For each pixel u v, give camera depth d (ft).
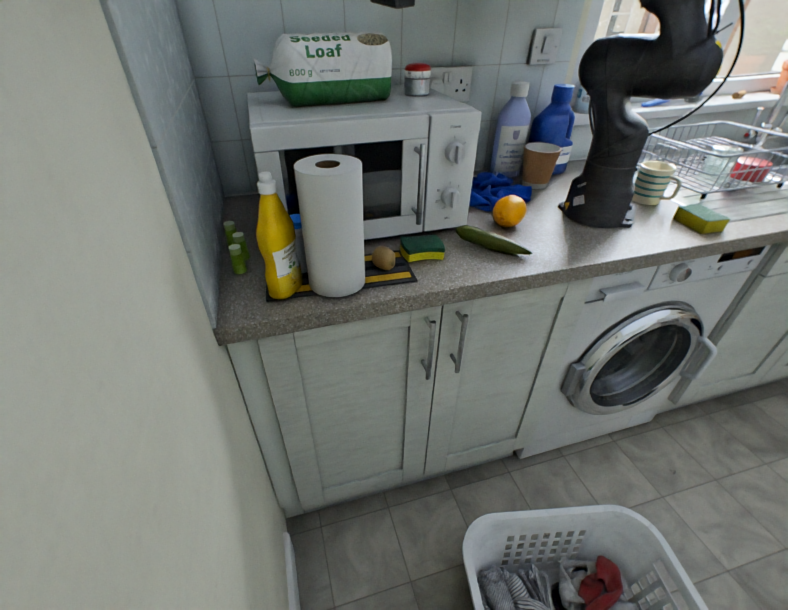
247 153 3.627
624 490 4.561
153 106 1.727
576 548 4.078
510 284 2.703
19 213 0.734
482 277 2.678
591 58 2.806
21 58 0.838
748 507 4.420
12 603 0.570
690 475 4.708
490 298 2.915
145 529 1.005
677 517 4.327
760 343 4.607
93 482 0.814
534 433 4.312
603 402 4.338
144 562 0.970
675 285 3.629
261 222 2.177
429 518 4.316
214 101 3.322
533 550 4.062
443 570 3.919
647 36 2.647
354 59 2.670
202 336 1.994
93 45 1.243
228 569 1.698
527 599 3.357
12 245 0.699
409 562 3.975
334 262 2.326
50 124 0.901
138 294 1.238
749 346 4.577
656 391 4.419
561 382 4.045
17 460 0.623
